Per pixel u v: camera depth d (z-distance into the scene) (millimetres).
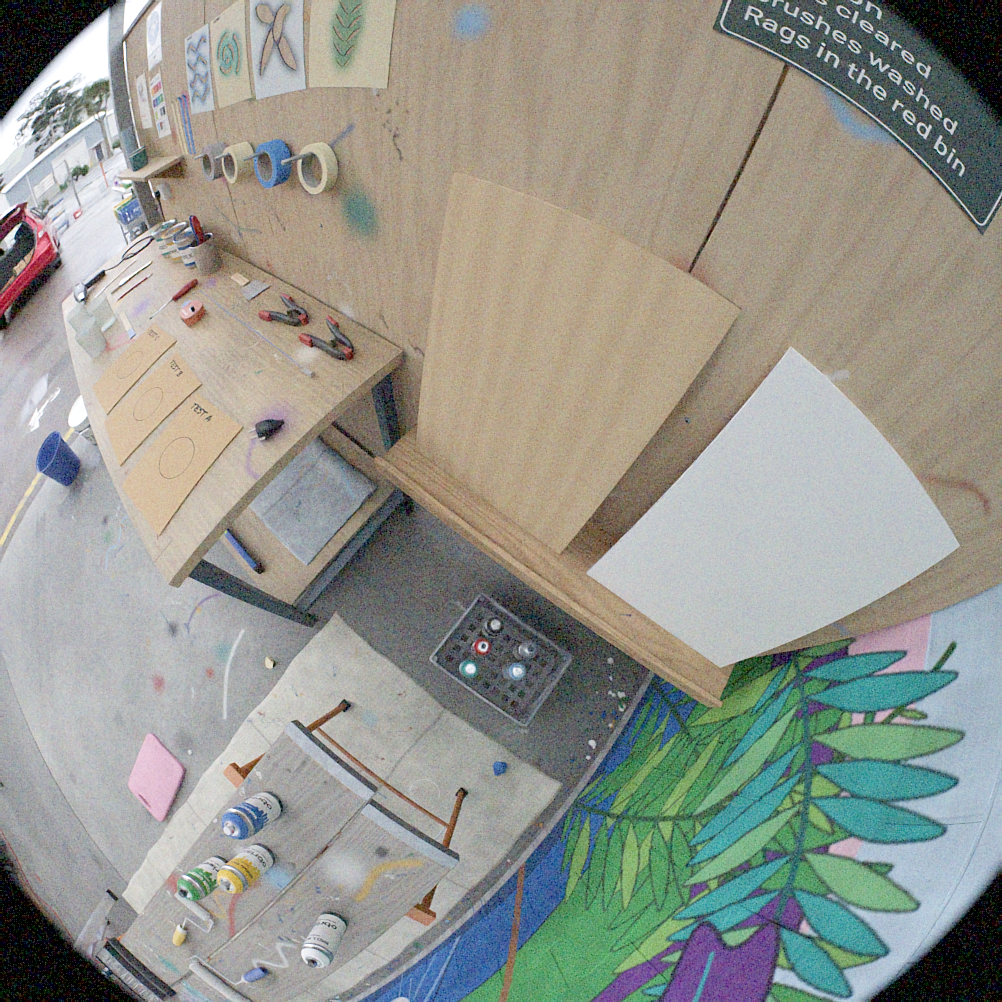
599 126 272
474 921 810
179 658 1169
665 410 477
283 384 730
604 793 1006
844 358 292
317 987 515
